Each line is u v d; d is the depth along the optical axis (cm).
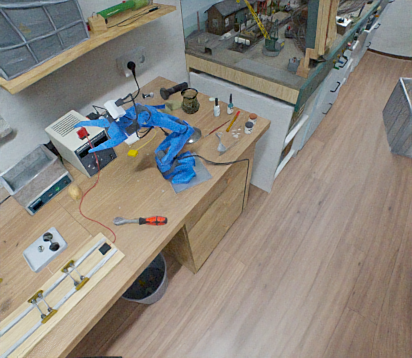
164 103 115.7
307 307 131.1
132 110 62.8
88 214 80.1
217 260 149.5
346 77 255.3
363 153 198.8
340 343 117.8
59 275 66.5
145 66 122.2
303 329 124.1
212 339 123.9
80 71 96.1
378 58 305.0
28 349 55.5
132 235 74.9
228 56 132.0
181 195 83.3
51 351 55.7
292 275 142.3
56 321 58.7
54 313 58.9
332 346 117.3
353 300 130.9
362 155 197.5
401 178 181.4
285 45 138.7
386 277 136.8
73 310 61.7
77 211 81.0
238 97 137.1
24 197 74.0
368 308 127.2
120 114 53.1
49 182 79.9
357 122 222.8
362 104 239.9
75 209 81.5
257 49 136.1
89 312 61.5
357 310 127.2
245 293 137.4
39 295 60.6
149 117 63.0
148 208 80.6
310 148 204.3
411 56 296.3
